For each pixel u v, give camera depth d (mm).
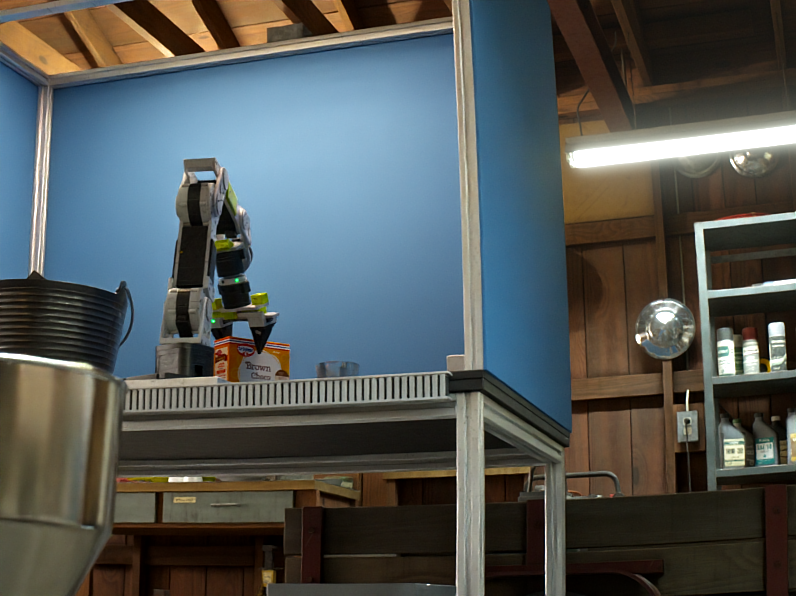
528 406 2531
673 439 5571
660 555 2986
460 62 2386
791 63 5850
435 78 3335
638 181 6051
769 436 5115
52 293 2727
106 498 1239
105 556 6660
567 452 5856
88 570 1250
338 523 3366
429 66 3352
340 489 5910
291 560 3391
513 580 3126
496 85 2521
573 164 5521
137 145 3655
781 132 5062
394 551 3280
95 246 3622
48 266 3668
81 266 3624
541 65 3027
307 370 3264
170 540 6585
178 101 3639
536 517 3127
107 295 2776
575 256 6099
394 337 3192
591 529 3079
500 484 5949
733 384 5195
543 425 2663
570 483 5808
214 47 6743
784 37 5890
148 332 3481
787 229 5367
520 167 2653
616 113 5727
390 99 3373
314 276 3327
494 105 2482
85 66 7047
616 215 6054
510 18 2737
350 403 2264
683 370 5721
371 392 2258
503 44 2633
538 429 2658
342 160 3383
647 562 2968
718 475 5082
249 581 6342
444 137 3281
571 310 6036
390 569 3271
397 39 3403
